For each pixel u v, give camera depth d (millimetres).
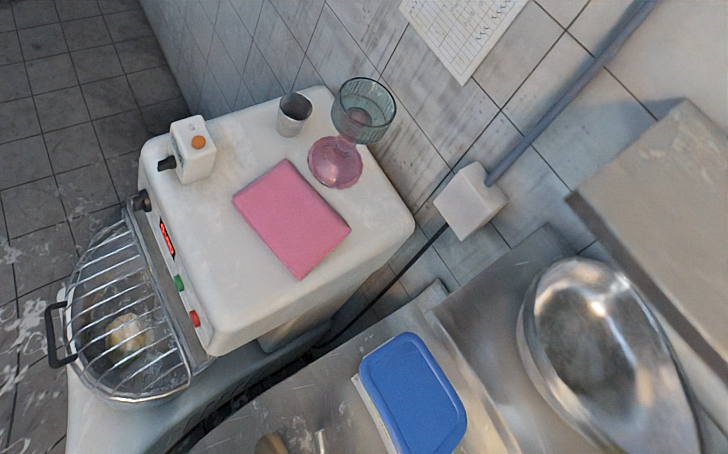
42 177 1861
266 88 1621
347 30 1210
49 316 928
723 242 457
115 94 2238
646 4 631
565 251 787
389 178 1173
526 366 600
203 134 920
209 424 1478
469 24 900
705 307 398
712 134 580
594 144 748
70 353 946
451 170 1004
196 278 835
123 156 2041
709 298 406
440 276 1083
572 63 758
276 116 1112
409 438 844
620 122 710
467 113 945
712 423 673
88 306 1175
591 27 725
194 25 2063
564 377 612
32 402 1427
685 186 498
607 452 535
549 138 811
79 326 1077
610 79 714
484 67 894
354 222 987
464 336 640
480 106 917
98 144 2042
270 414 884
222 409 1510
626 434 583
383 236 987
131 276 1316
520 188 874
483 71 897
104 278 1229
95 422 1118
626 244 421
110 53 2388
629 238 427
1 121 1961
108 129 2105
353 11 1178
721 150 562
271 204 937
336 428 898
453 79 959
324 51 1308
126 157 2042
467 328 650
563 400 543
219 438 842
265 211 923
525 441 573
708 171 527
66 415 1422
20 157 1885
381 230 992
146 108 2237
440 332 646
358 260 946
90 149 2015
